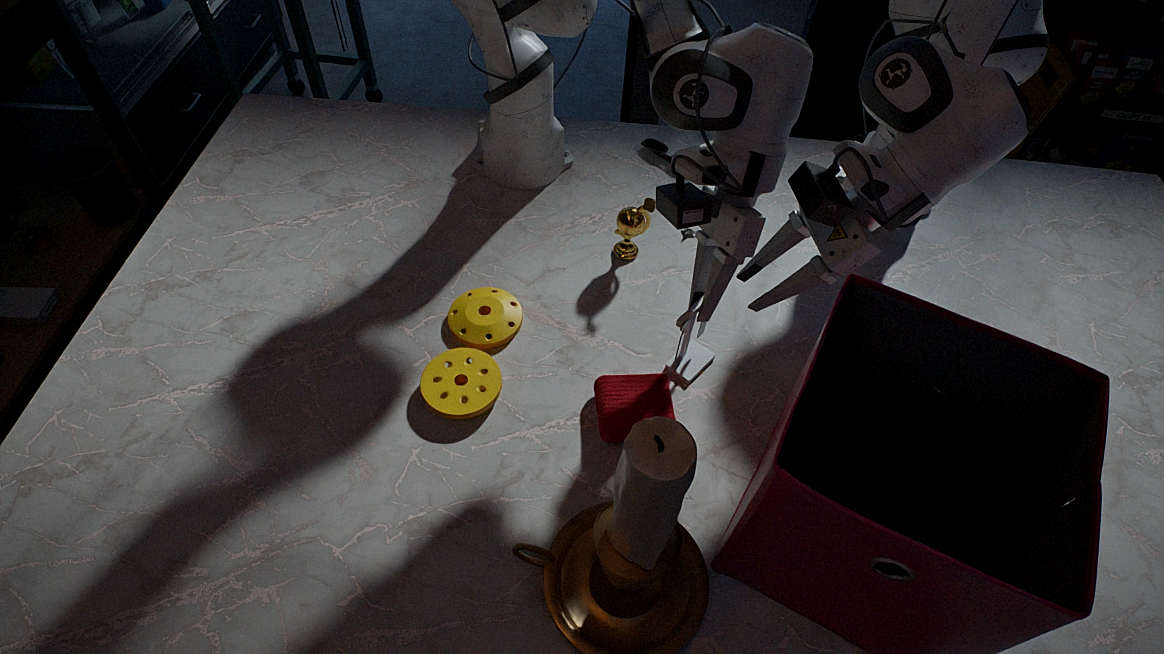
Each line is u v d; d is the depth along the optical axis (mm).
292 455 877
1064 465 648
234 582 775
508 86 1059
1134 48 2191
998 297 1089
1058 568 580
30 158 2236
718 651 747
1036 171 1300
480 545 812
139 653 723
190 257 1087
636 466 498
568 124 1337
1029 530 659
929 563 552
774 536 655
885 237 1167
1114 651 755
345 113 1338
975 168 696
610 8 3353
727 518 843
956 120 683
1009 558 666
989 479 825
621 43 3146
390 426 908
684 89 729
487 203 1187
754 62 721
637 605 748
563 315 1036
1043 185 1274
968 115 676
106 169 1953
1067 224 1207
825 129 2553
